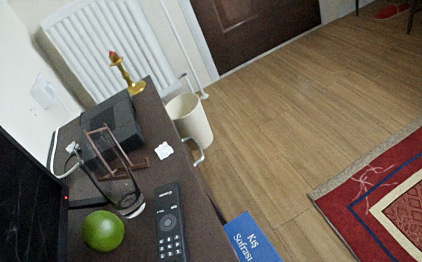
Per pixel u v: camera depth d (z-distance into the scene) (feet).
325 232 2.368
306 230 2.459
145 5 3.761
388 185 2.402
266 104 4.005
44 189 1.369
